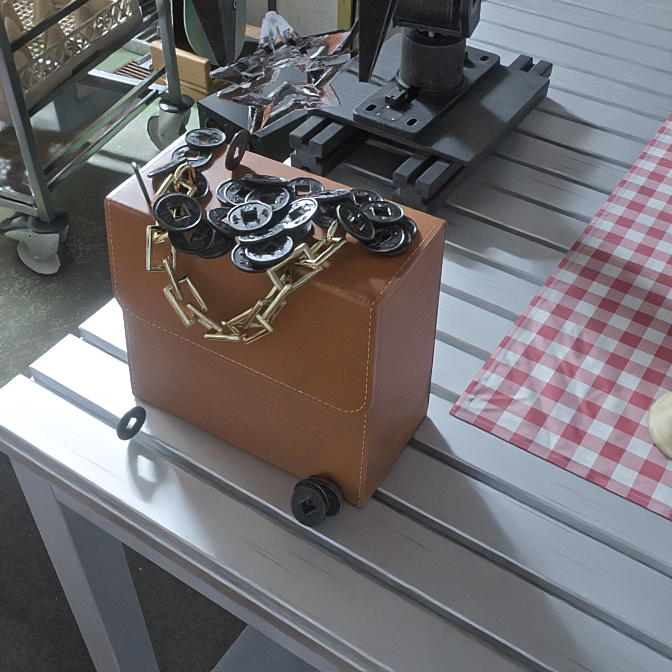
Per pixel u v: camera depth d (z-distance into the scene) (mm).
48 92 1857
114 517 626
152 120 2375
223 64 498
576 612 555
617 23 1136
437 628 547
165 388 651
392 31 2654
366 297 495
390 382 562
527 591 565
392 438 611
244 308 546
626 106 991
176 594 1489
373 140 940
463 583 569
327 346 526
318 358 536
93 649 934
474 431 658
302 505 598
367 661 538
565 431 658
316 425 582
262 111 508
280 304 510
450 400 692
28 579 1507
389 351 537
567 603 573
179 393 645
